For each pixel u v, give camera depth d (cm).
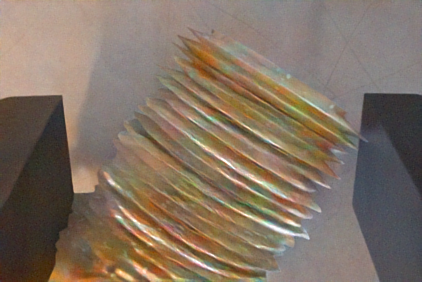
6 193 8.9
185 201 10.3
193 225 10.2
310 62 13.7
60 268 11.0
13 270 9.1
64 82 13.7
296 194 10.7
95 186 12.2
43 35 13.5
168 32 13.5
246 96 10.2
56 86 13.7
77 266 11.0
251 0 13.5
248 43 13.6
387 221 10.5
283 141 10.2
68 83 13.7
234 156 10.2
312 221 14.2
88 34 13.5
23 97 12.0
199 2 13.5
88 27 13.5
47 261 10.9
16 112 11.4
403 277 9.6
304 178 11.0
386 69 13.7
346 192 14.1
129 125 11.4
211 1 13.5
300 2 13.5
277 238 10.9
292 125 10.4
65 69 13.6
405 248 9.5
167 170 10.5
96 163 13.9
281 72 10.3
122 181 10.9
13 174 9.4
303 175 11.2
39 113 11.3
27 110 11.4
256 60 10.4
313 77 13.7
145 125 11.2
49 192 11.1
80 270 10.9
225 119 10.2
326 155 10.6
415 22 13.6
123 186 10.7
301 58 13.7
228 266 10.7
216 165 10.1
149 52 13.6
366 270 14.4
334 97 13.8
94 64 13.6
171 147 10.5
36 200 10.3
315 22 13.6
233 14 13.5
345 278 14.4
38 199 10.4
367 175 11.8
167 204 10.3
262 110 10.3
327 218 14.2
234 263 10.3
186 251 10.2
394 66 13.7
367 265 14.4
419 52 13.7
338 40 13.6
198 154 10.2
